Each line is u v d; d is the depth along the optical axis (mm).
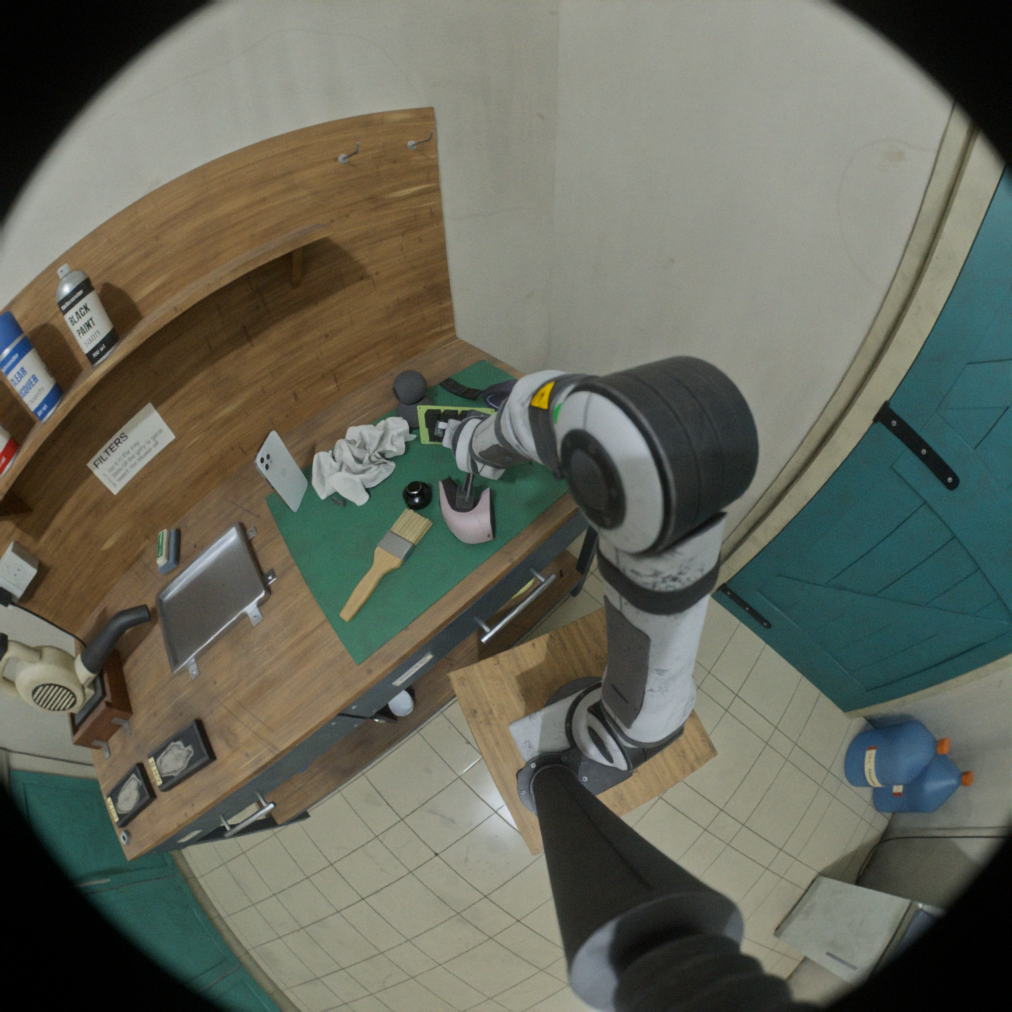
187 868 488
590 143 640
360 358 791
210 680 424
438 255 747
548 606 1154
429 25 253
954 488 402
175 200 250
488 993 412
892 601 664
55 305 162
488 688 591
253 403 640
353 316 703
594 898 62
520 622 1123
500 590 621
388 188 537
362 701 486
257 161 313
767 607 1134
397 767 1011
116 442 398
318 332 664
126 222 200
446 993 397
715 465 113
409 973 449
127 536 495
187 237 317
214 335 481
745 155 424
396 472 675
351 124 372
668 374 121
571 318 1152
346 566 561
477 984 442
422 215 639
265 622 498
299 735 399
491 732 545
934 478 448
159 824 225
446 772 1013
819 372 640
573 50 408
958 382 313
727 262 654
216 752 352
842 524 742
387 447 690
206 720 381
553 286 1110
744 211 531
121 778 236
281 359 635
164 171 199
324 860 738
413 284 759
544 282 1086
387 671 481
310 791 758
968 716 433
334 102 319
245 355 562
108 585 474
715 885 670
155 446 485
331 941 490
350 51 236
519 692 587
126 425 405
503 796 477
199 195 279
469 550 582
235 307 483
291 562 566
